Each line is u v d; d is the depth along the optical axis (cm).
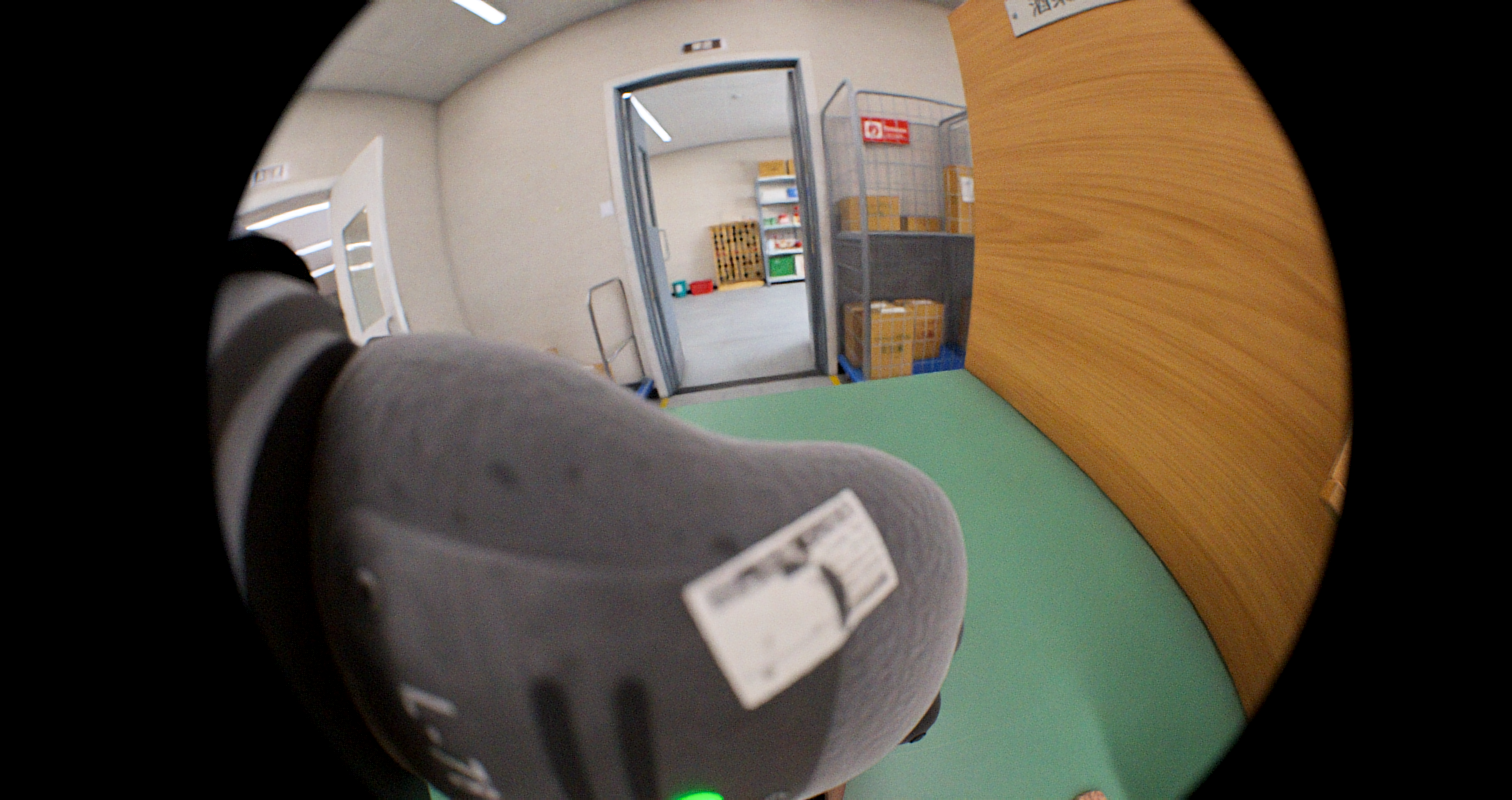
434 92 63.9
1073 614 11.0
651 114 281.6
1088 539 14.8
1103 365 17.2
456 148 106.1
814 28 108.2
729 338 316.9
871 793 6.4
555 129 122.9
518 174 131.7
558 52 92.3
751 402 36.7
